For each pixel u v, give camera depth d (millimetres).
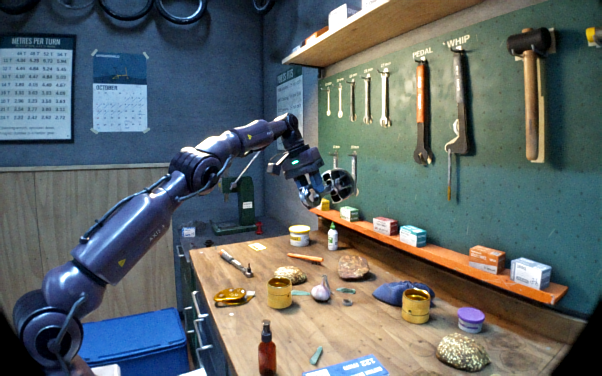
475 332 678
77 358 330
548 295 554
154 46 2087
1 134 1645
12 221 1674
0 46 1613
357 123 1311
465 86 846
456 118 877
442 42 911
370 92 1230
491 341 638
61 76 1812
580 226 576
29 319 272
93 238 356
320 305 859
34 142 1749
